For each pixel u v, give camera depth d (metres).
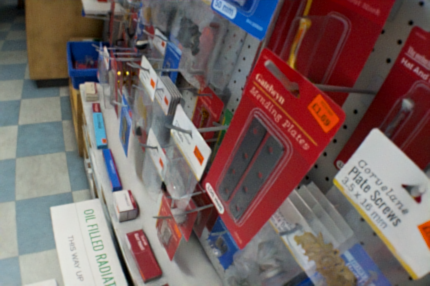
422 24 0.203
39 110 1.530
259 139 0.203
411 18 0.212
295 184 0.177
